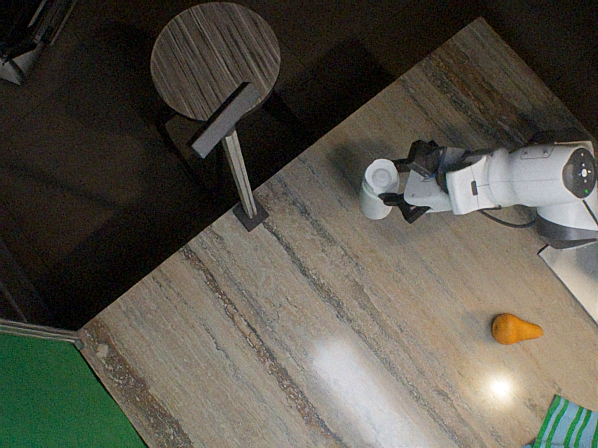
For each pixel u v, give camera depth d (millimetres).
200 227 2281
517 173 877
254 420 1362
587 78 2402
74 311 2218
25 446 831
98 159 2338
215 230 1451
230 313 1411
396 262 1434
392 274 1428
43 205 2302
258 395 1373
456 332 1400
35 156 2343
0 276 1785
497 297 1415
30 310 1826
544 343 1392
